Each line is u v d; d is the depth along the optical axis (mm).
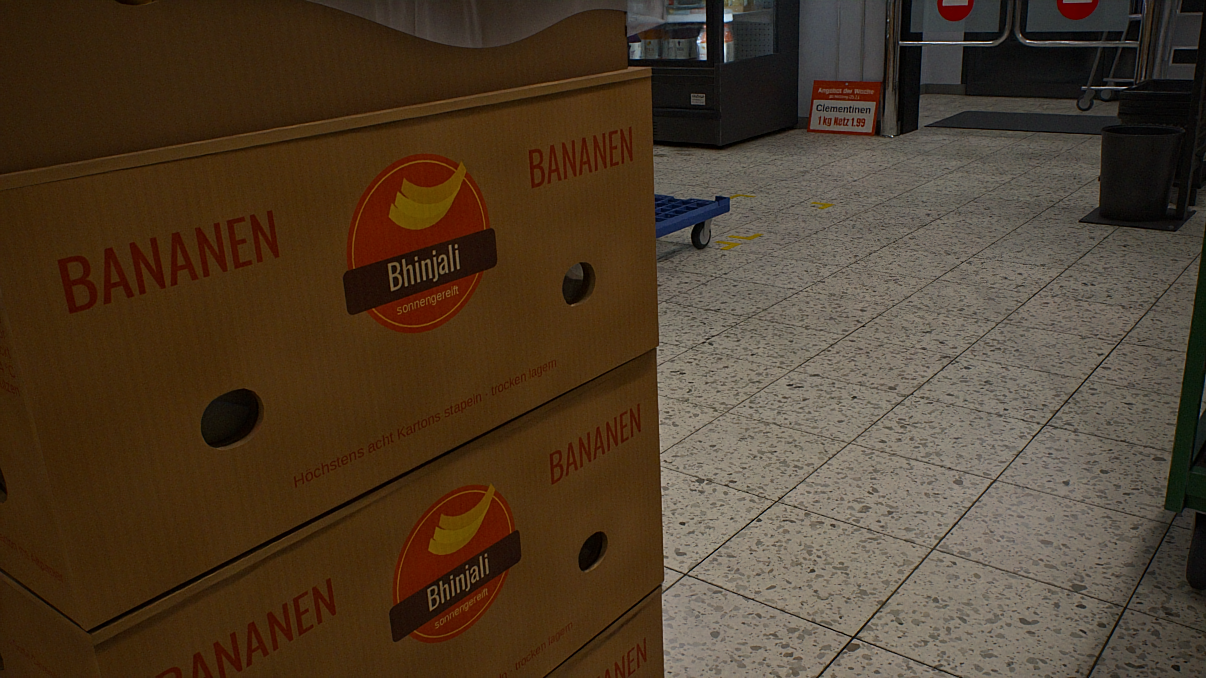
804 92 6136
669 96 5745
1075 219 3822
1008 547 1744
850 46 5875
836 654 1499
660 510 948
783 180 4778
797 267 3406
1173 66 4902
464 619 760
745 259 3530
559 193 758
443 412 704
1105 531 1776
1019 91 7043
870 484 1976
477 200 695
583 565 884
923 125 6114
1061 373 2445
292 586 631
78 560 522
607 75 776
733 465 2080
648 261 859
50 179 480
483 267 710
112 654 545
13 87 467
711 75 5532
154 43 514
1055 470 1992
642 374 888
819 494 1949
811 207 4225
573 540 850
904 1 5607
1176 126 3898
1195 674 1418
